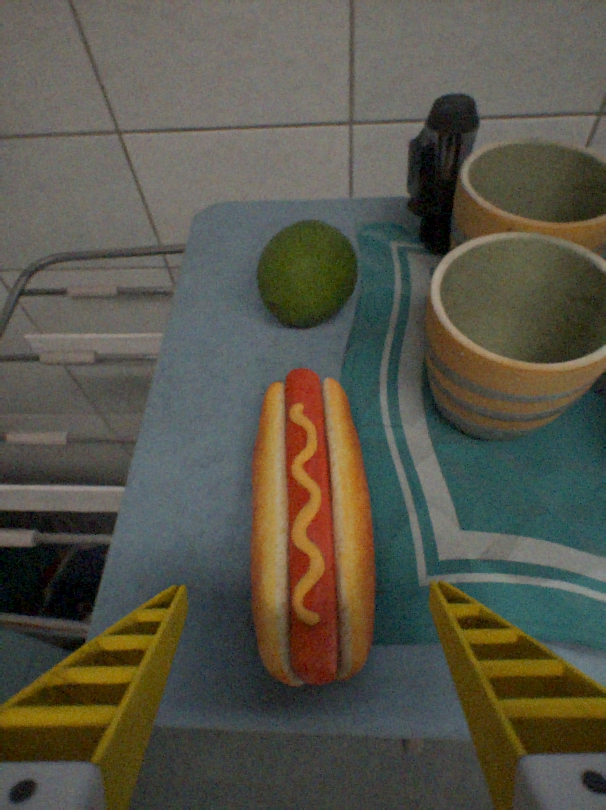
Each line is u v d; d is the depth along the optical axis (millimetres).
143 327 664
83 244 557
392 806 912
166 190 498
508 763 106
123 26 386
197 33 387
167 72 411
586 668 234
